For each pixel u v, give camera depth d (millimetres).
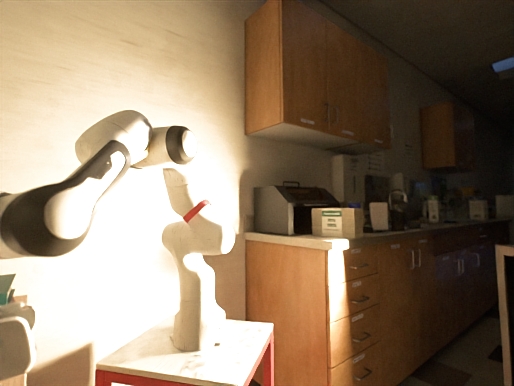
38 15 1105
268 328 1006
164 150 712
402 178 2699
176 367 762
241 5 1740
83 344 1137
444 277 1973
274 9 1526
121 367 766
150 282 1312
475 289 2377
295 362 1318
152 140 716
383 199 2677
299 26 1566
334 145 2009
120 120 612
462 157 3182
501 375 1744
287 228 1417
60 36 1146
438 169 3319
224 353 834
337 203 1640
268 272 1488
